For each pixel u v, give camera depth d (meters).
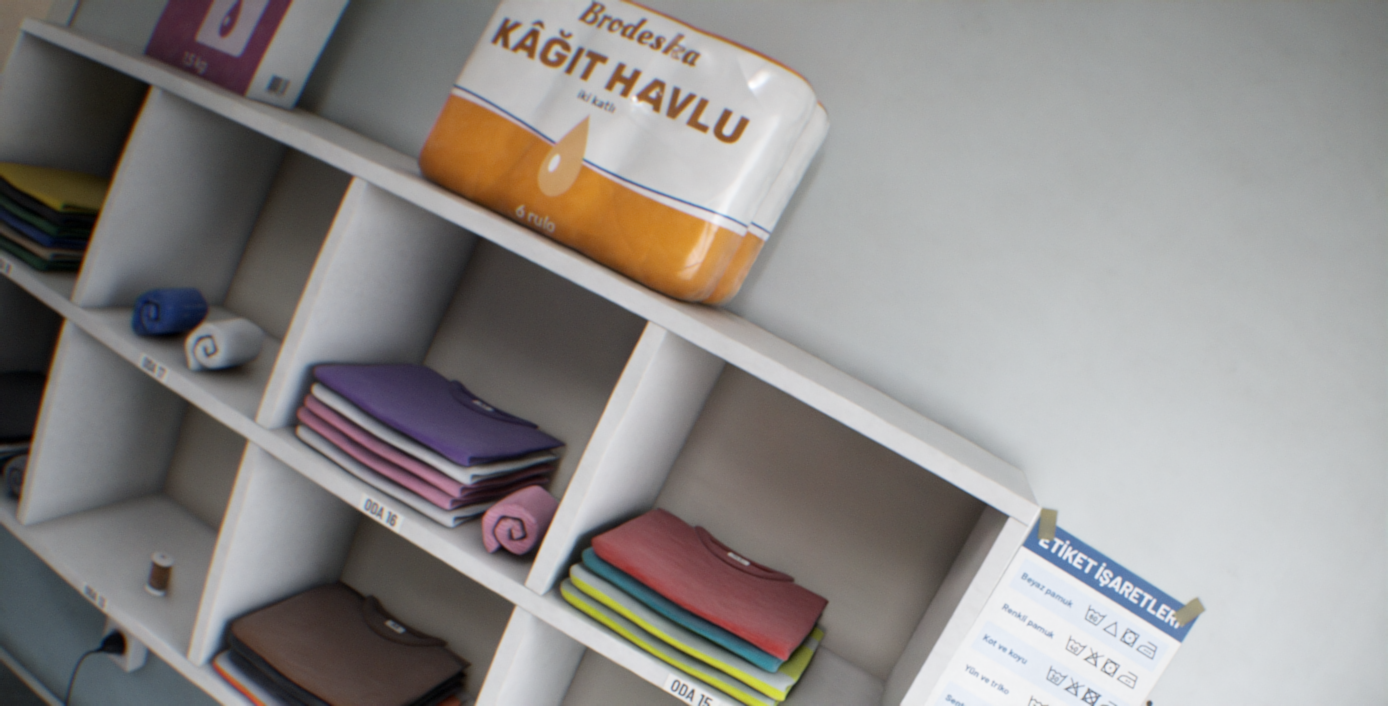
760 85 0.836
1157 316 1.109
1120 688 1.210
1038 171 1.078
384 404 0.922
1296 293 1.092
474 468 0.929
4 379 1.053
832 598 1.194
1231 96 1.042
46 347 1.152
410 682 1.084
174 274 1.008
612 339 1.136
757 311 1.132
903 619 1.195
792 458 1.158
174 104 0.838
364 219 0.859
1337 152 1.048
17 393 1.054
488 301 1.130
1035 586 1.188
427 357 1.149
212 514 1.211
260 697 0.966
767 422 1.150
